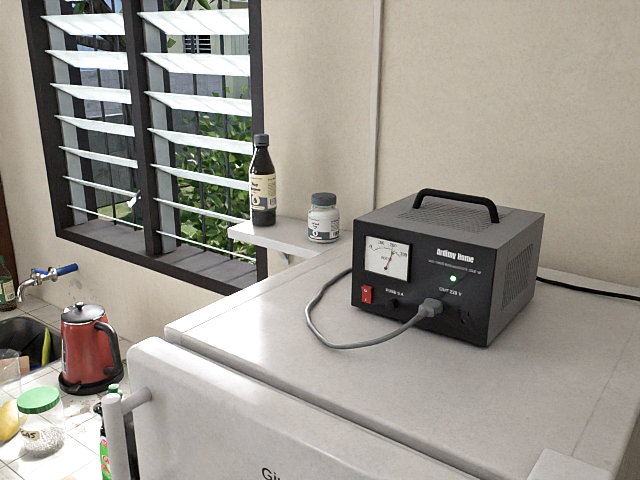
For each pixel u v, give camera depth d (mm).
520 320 804
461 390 642
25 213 2159
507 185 1044
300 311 827
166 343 747
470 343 742
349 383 654
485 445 555
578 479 496
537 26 946
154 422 735
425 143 1119
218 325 785
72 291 2099
